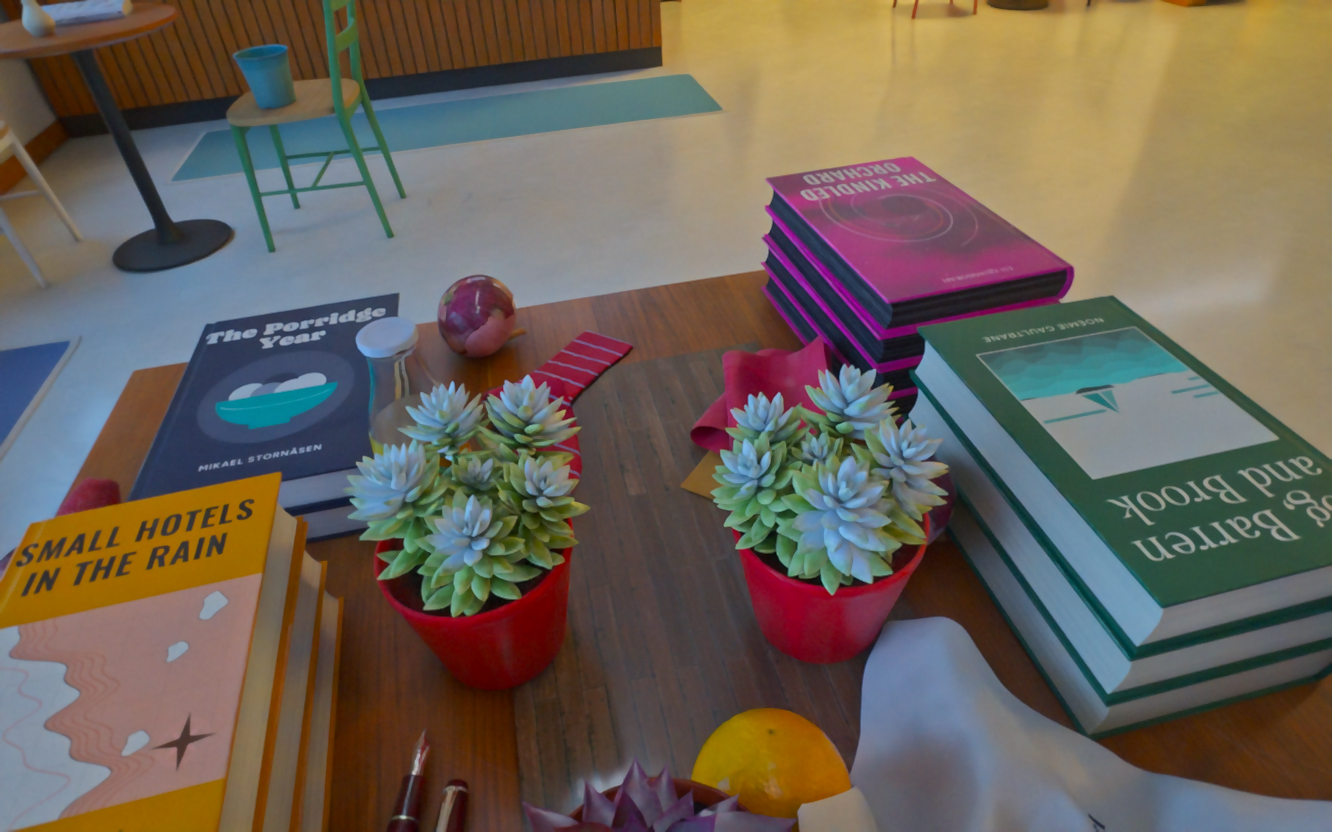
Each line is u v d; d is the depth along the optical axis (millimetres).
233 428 565
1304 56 3958
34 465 1821
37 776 304
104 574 387
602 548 537
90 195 3176
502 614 391
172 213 2979
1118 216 2587
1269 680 426
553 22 3968
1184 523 381
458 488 393
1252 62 3903
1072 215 2607
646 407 658
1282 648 406
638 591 507
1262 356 1939
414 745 421
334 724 442
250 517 414
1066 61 4029
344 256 2609
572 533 393
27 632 360
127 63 3638
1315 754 403
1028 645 462
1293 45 4124
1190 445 425
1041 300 595
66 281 2570
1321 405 1781
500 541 379
